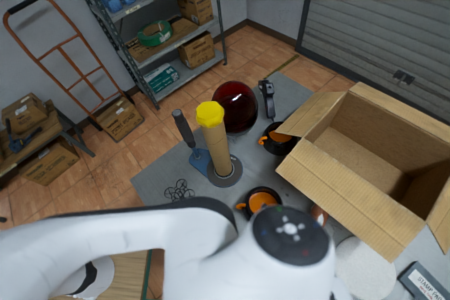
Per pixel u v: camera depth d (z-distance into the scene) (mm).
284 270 146
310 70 2013
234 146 706
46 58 1478
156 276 1273
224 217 256
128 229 236
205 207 256
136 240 246
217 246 208
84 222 219
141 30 1691
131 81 2088
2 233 175
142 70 2088
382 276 442
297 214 188
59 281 198
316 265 146
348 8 1516
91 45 1630
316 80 1932
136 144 1847
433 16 1149
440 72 1295
